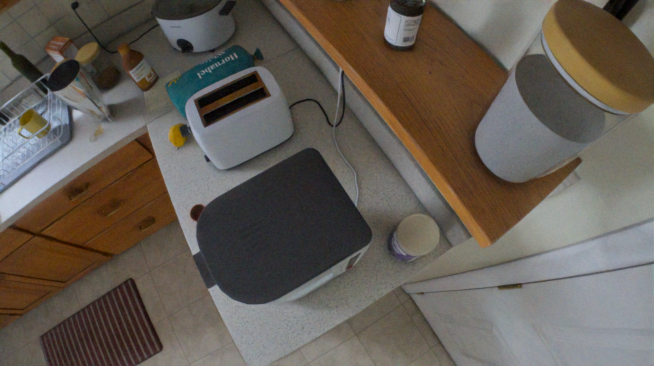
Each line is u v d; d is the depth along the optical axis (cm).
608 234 31.4
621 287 32.5
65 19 86.4
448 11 39.5
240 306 69.7
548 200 40.6
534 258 47.7
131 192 117.1
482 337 90.9
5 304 113.1
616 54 14.8
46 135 85.3
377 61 35.5
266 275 40.8
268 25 106.5
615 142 26.4
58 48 80.0
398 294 156.3
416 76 34.7
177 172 83.1
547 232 43.7
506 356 79.7
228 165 80.5
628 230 27.8
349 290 71.7
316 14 38.9
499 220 28.0
